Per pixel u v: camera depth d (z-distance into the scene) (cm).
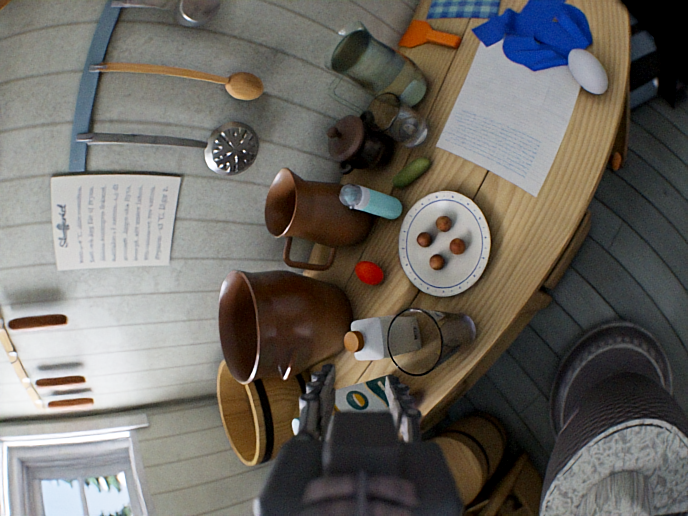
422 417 49.1
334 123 51.2
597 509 16.6
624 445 18.7
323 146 54.5
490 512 61.2
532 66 19.6
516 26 17.2
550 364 80.5
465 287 38.9
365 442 10.7
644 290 43.6
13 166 24.9
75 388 65.3
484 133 32.2
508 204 32.1
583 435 27.5
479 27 23.4
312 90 43.7
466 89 31.9
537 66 18.8
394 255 52.3
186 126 39.4
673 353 31.4
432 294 44.2
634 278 47.0
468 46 27.6
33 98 19.4
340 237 52.7
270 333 48.8
